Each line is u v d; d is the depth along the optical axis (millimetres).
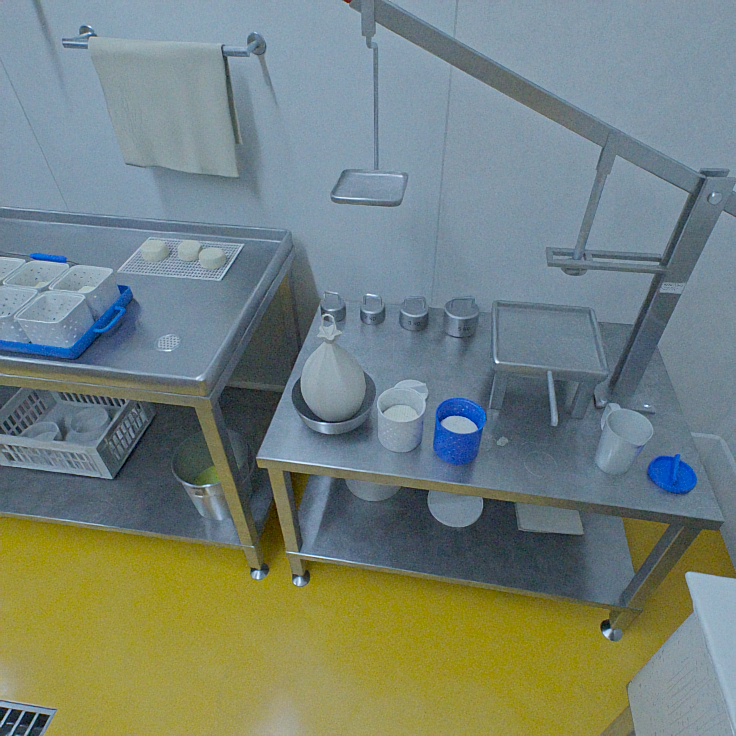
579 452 1229
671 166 989
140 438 1876
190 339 1241
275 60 1317
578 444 1247
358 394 1203
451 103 1313
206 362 1179
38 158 1613
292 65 1318
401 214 1530
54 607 1640
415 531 1588
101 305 1275
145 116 1358
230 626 1586
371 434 1276
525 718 1407
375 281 1700
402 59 1268
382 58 1274
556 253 1163
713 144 1284
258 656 1523
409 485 1200
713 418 1850
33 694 1469
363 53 1274
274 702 1439
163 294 1383
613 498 1136
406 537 1574
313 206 1560
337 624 1585
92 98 1461
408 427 1174
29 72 1445
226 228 1587
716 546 1765
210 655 1528
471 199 1466
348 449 1242
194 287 1406
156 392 1128
